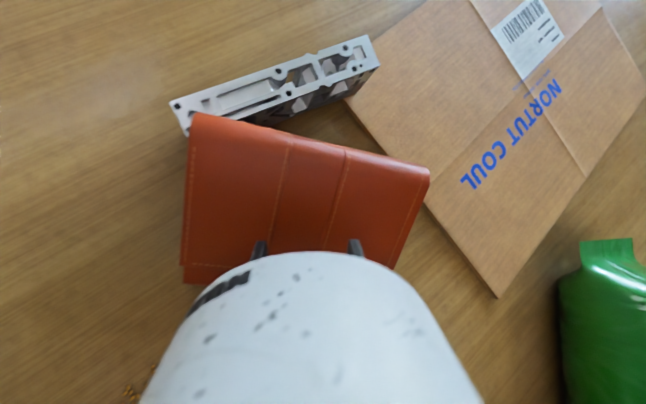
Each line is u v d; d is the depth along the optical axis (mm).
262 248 97
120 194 132
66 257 124
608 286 167
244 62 154
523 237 200
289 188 111
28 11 126
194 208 106
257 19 158
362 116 168
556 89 222
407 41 182
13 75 123
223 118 102
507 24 210
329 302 53
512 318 198
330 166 111
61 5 130
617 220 240
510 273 194
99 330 126
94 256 127
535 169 208
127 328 129
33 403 117
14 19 124
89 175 129
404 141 176
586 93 233
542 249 211
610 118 240
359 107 168
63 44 129
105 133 132
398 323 52
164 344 133
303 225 120
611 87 243
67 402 120
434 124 184
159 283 134
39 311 120
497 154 198
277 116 140
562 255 217
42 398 118
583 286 178
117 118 134
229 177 103
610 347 166
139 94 137
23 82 124
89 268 126
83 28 132
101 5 135
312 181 112
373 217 124
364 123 168
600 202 235
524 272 204
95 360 124
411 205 125
